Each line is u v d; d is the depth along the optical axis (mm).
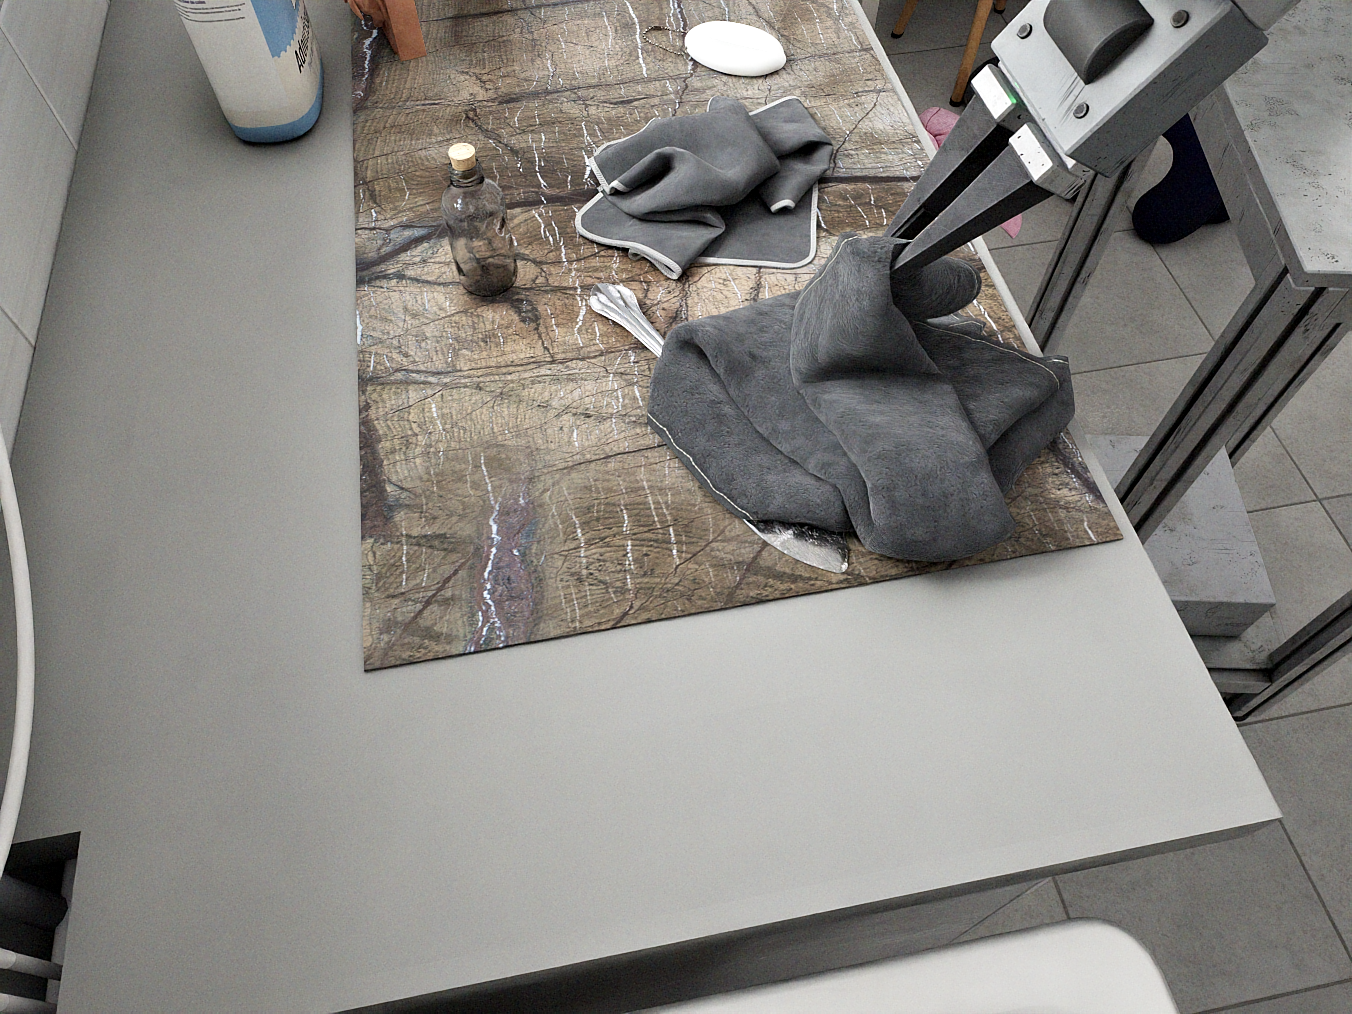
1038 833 456
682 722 486
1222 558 1274
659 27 803
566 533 543
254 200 698
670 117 671
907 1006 444
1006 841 454
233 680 500
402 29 762
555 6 823
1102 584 526
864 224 676
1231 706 1395
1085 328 1827
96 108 758
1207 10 358
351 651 508
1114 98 383
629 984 654
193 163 721
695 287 645
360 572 534
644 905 440
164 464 574
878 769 473
